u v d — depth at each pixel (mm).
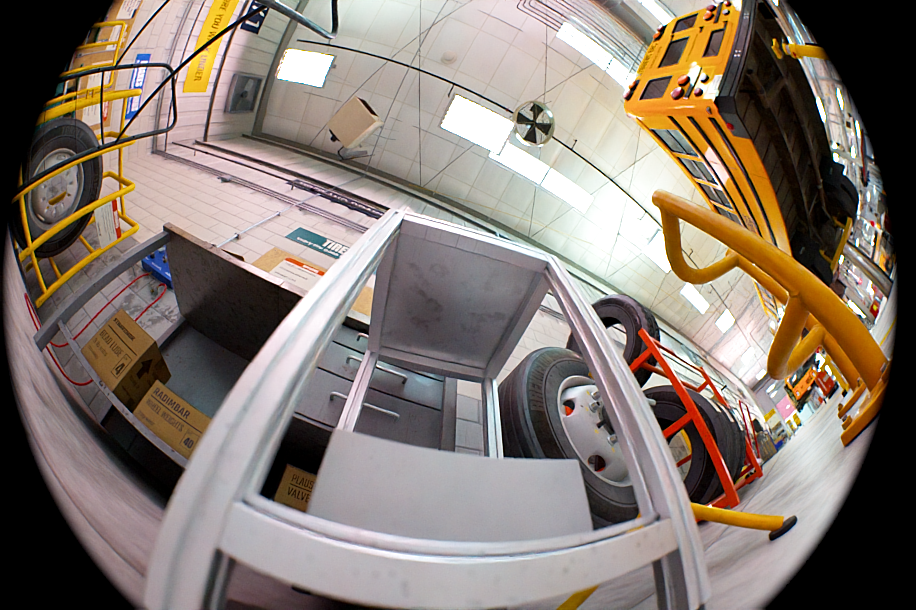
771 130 990
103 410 370
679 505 132
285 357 183
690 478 811
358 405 600
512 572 94
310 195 3240
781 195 1417
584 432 828
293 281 1820
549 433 771
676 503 132
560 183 5983
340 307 268
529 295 642
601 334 365
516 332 694
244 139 4231
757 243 350
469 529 173
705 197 3060
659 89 2563
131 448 425
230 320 998
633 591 174
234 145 3675
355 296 323
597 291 6179
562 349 1300
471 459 237
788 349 273
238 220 2067
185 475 77
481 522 180
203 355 1011
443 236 555
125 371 404
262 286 874
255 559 63
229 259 823
